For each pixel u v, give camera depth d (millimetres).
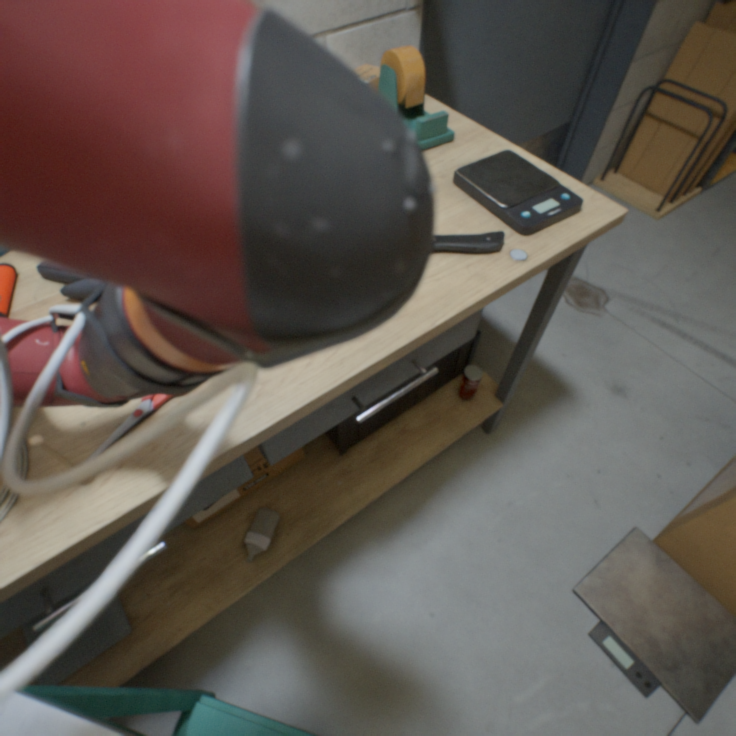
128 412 614
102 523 530
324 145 133
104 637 1057
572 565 1361
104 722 516
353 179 140
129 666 1026
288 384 641
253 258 139
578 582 1334
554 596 1313
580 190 905
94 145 109
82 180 113
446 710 1162
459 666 1216
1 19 92
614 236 2217
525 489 1493
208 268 141
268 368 189
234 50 121
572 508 1458
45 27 96
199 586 1120
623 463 1546
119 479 561
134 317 258
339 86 139
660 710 1165
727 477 1342
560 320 1908
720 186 2458
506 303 1962
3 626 595
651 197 2338
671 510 1456
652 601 1276
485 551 1382
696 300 1978
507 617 1282
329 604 1298
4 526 528
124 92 107
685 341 1849
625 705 1170
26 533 523
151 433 185
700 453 1569
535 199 851
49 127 104
